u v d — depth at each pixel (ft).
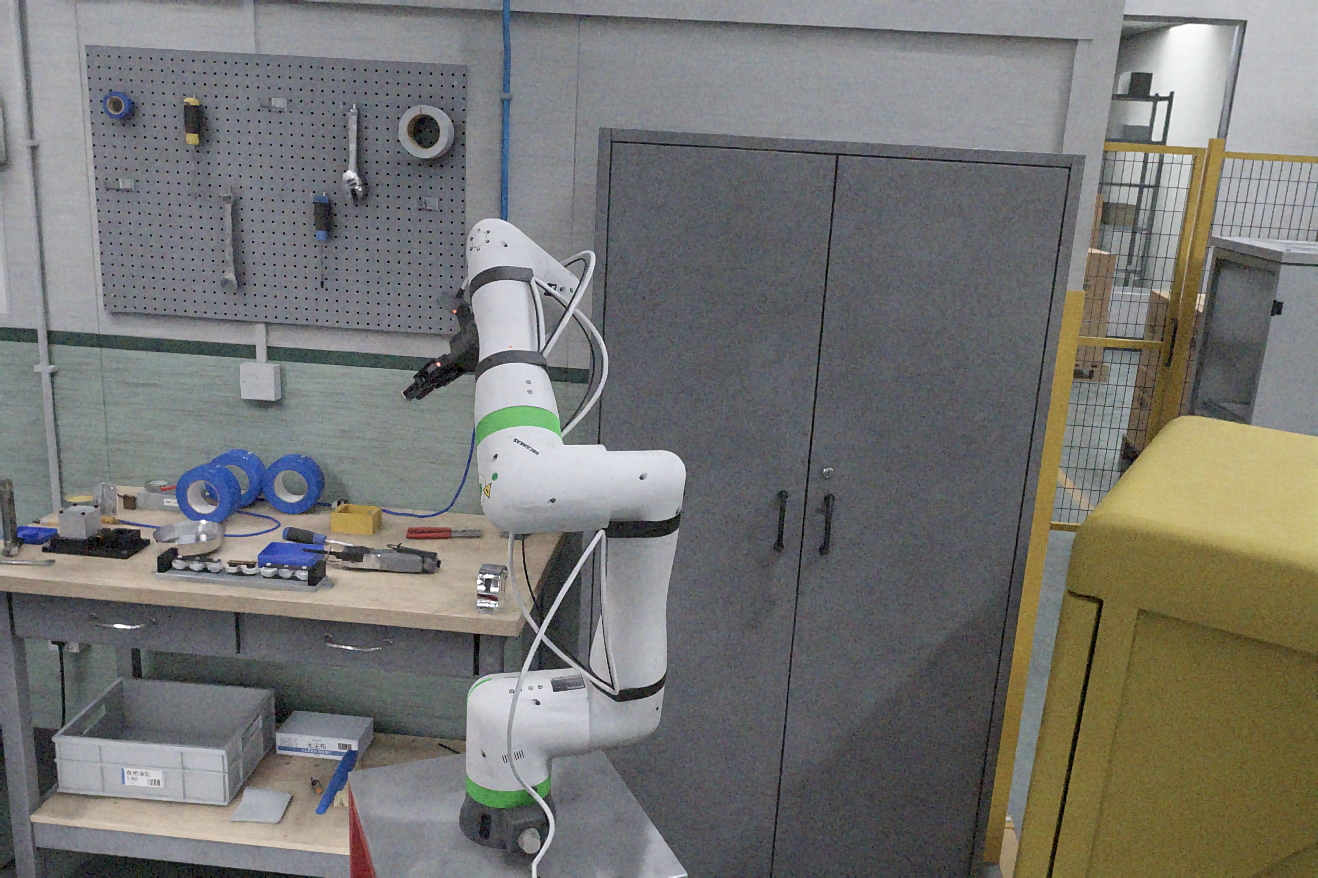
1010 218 6.972
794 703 7.915
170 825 8.344
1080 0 8.042
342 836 8.330
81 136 8.927
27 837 8.410
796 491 7.529
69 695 10.215
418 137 8.618
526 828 5.694
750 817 8.170
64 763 8.583
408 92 8.540
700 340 7.333
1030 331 7.132
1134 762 5.565
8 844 9.304
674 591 7.785
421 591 7.770
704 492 7.588
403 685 9.888
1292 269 13.743
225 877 9.054
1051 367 7.176
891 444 7.393
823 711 7.910
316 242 8.892
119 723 9.429
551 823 5.682
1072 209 6.926
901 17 8.126
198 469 8.658
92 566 7.876
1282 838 5.272
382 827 5.935
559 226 8.770
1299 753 5.164
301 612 7.531
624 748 8.121
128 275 9.096
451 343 6.430
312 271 8.953
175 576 7.712
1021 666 9.314
